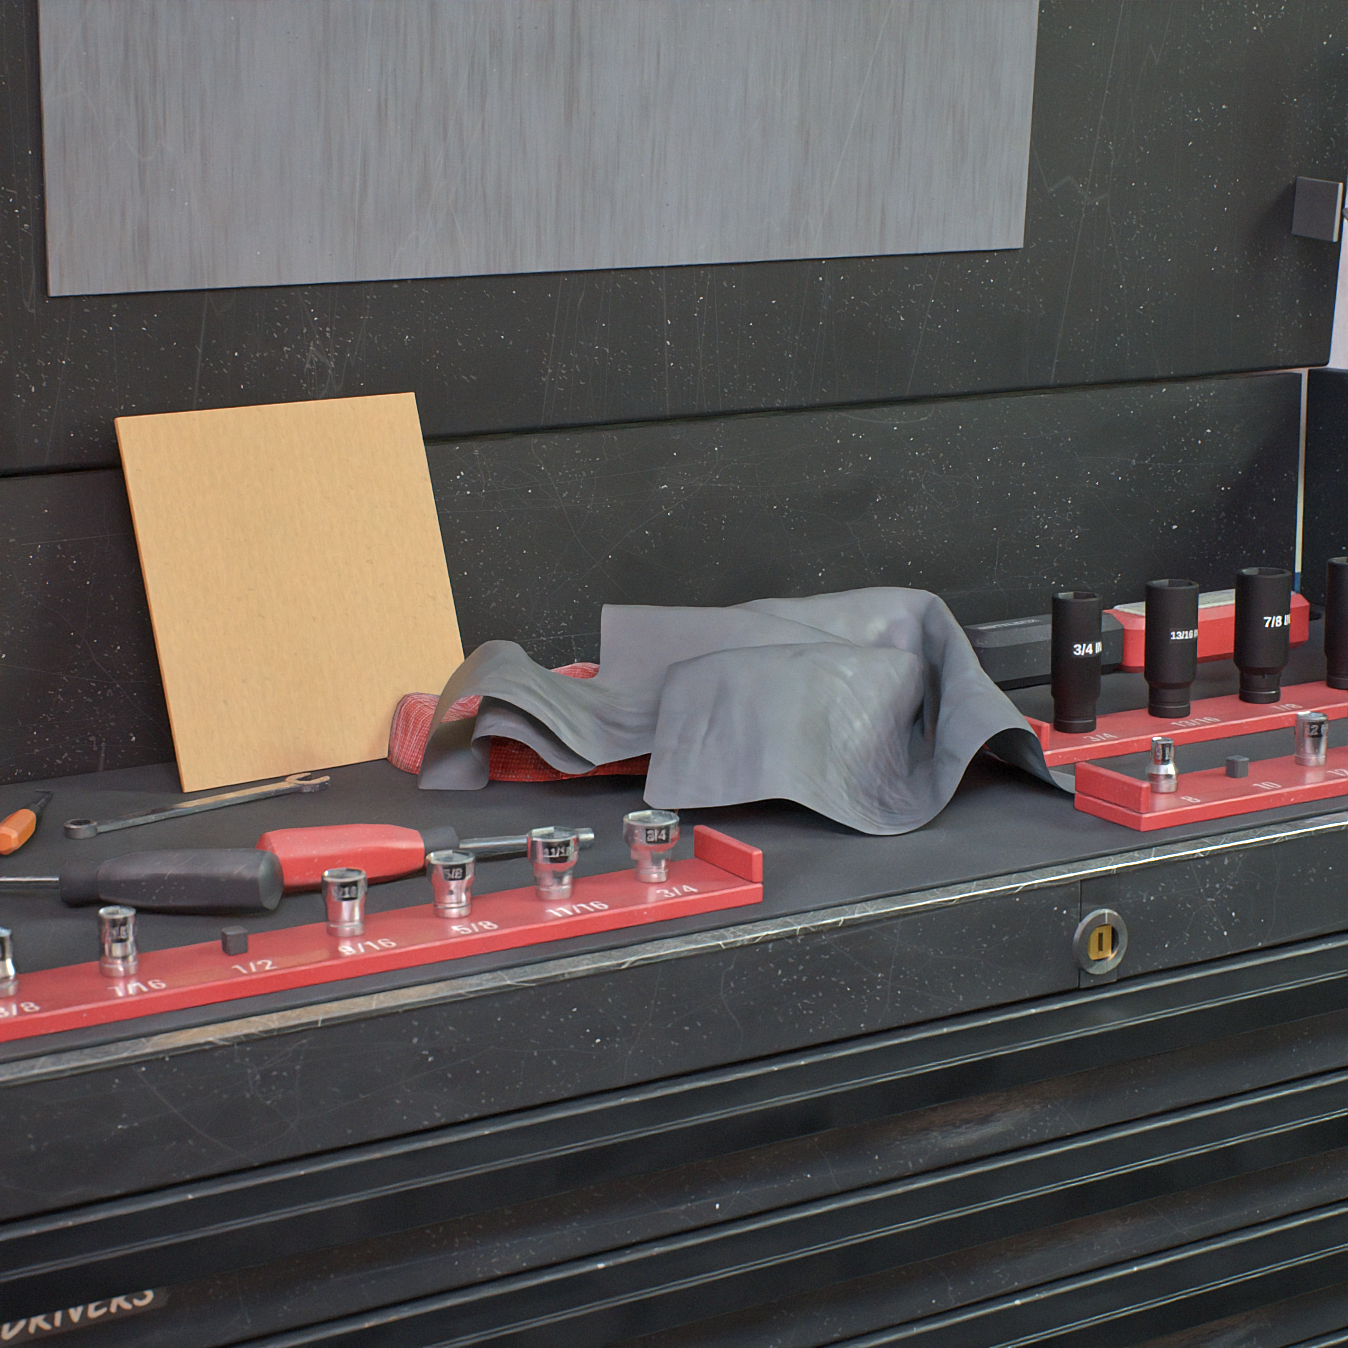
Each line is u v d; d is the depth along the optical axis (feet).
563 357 5.439
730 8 5.408
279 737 5.020
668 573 5.640
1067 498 6.129
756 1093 3.835
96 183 4.860
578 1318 3.705
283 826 4.678
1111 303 6.100
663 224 5.459
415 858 4.314
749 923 4.125
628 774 5.001
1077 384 6.115
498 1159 3.611
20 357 4.886
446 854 4.057
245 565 5.029
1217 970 4.332
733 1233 3.943
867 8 5.566
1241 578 5.307
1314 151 6.282
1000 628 5.626
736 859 4.212
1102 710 5.459
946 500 5.962
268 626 5.038
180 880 4.117
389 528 5.209
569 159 5.317
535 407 5.437
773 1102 3.811
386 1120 3.630
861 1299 4.083
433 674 5.220
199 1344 3.542
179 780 5.005
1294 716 5.285
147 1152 3.464
